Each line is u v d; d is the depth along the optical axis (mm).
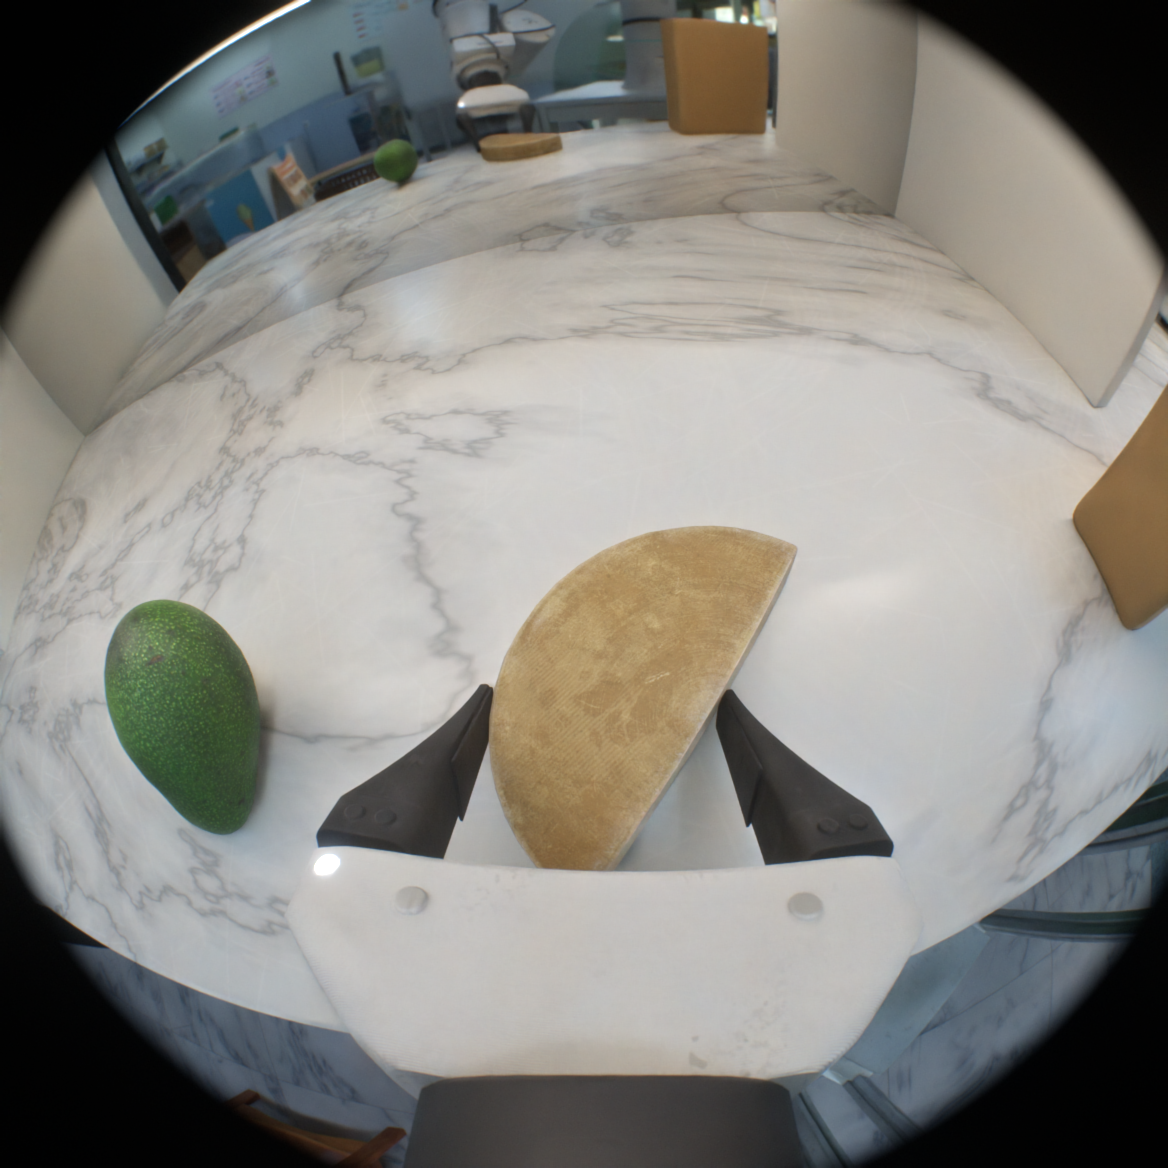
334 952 51
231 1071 586
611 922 62
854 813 89
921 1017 468
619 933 60
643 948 57
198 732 127
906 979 515
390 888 65
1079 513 174
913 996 494
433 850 94
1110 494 149
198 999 709
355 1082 639
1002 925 526
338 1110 579
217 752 134
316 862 68
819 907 60
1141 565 135
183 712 123
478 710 139
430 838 93
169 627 128
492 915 62
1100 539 162
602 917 63
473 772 129
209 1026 664
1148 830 175
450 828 108
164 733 117
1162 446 109
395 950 53
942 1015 596
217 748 134
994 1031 515
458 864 72
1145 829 179
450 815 108
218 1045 632
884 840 80
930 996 485
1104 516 156
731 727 138
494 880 69
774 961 53
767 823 103
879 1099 379
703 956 55
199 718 128
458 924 60
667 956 55
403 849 82
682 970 53
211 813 135
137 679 114
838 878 67
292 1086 602
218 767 134
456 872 70
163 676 120
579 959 55
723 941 57
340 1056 678
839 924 57
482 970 52
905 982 513
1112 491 148
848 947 53
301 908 58
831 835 83
